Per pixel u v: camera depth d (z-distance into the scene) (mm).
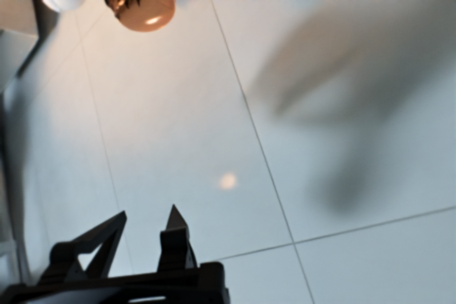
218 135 368
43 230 677
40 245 689
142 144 457
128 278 185
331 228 288
